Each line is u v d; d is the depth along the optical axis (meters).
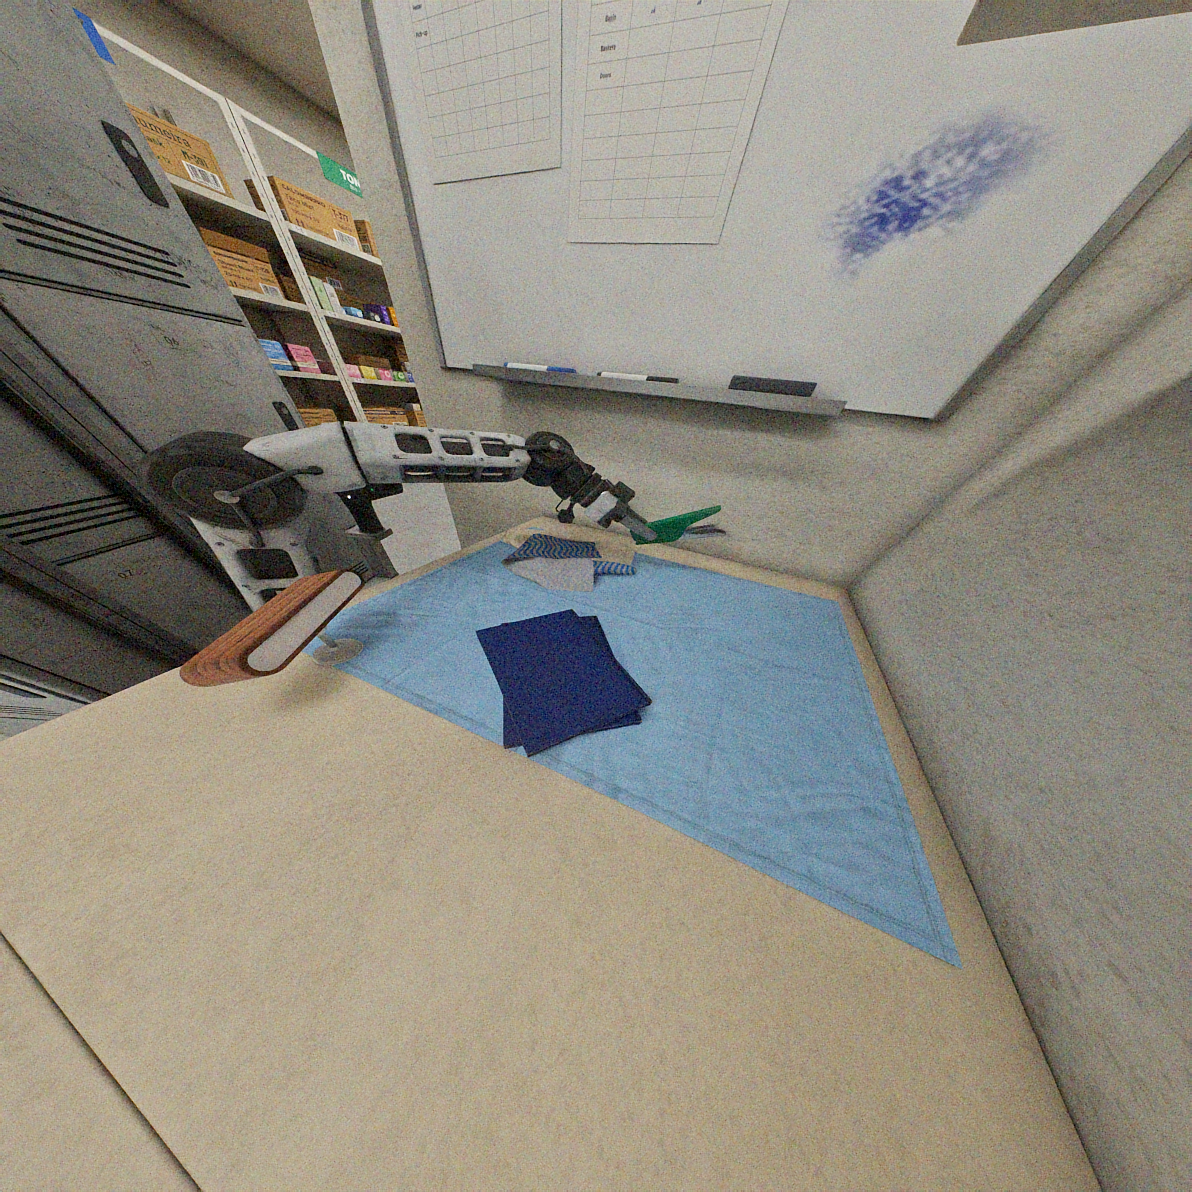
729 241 0.363
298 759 0.244
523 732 0.262
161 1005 0.147
